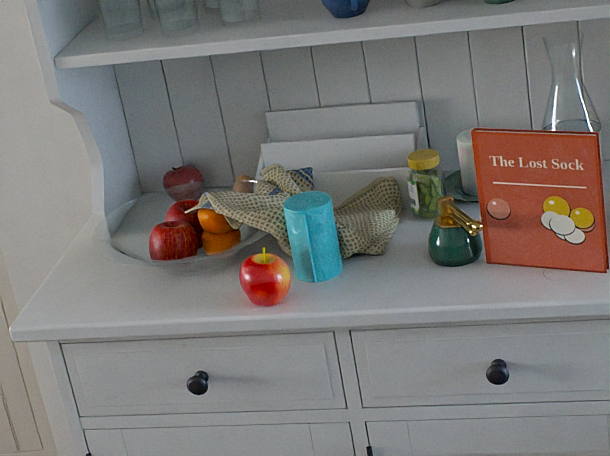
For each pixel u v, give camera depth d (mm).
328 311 2030
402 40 2322
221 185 2504
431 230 2105
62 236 2635
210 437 2202
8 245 2667
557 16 2015
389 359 2075
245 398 2154
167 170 2511
